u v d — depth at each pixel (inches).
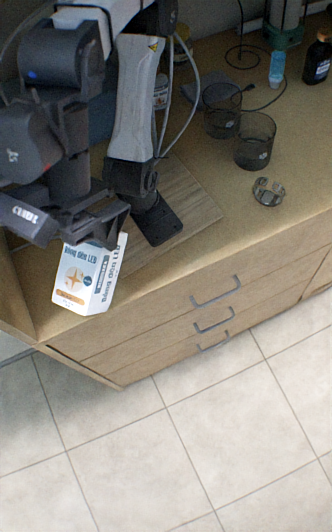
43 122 14.73
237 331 57.01
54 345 31.03
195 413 56.71
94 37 15.34
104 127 33.85
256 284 40.44
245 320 52.95
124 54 22.87
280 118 34.42
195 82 36.09
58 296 22.91
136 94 23.82
